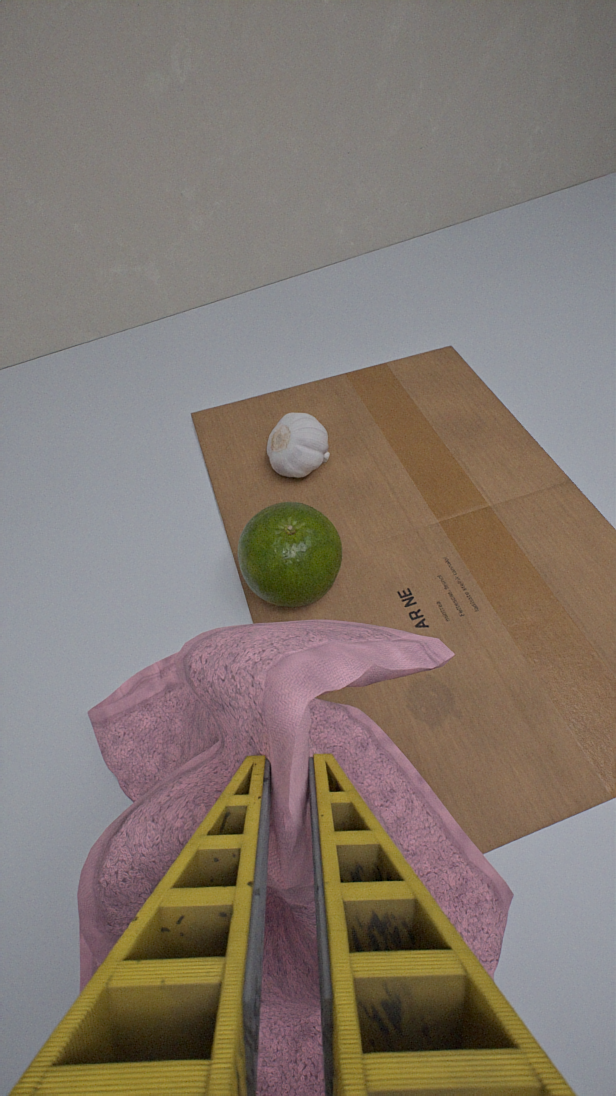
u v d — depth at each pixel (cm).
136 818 12.1
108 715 27.6
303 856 9.1
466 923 22.3
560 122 61.7
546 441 41.9
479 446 41.5
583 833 25.6
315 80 45.9
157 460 43.1
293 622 15.7
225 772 12.1
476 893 23.1
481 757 27.6
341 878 7.4
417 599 33.5
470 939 21.9
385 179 56.4
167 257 51.5
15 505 40.9
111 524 39.2
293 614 33.3
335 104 48.1
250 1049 5.3
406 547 36.0
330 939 5.7
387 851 7.1
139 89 40.5
